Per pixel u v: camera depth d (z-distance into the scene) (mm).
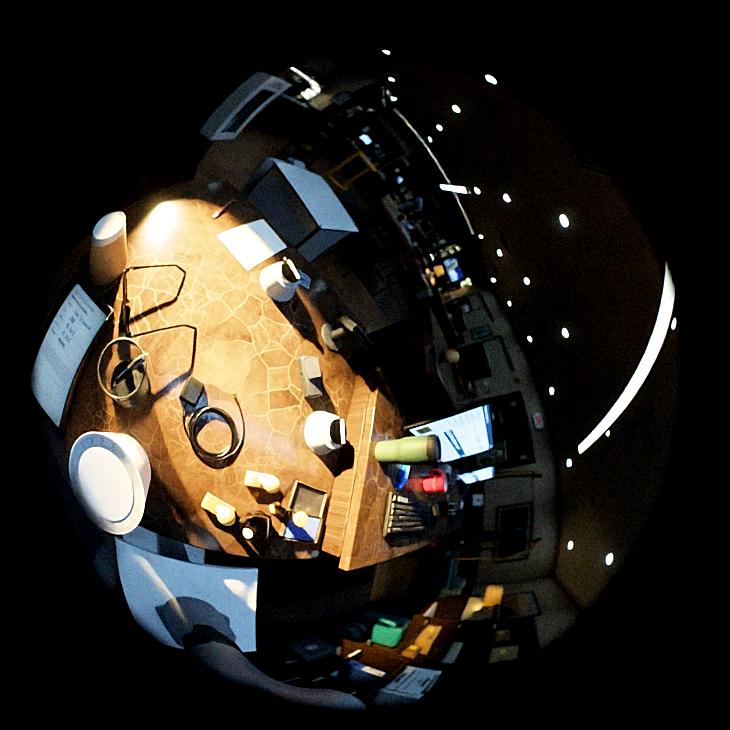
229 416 338
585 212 415
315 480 470
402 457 483
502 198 1752
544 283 1938
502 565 2025
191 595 132
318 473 484
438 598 1791
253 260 444
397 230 2097
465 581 2012
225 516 218
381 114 2282
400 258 2656
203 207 302
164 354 247
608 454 836
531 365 3879
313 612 862
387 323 3258
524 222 1602
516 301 3758
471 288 6745
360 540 401
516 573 1716
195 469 254
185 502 216
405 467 638
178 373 267
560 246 1097
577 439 1702
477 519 2971
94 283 96
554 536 1679
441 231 5641
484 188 2088
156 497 174
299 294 575
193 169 617
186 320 289
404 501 574
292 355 508
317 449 485
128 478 91
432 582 2054
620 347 636
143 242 182
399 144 3267
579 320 1305
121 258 130
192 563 185
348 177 4265
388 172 4225
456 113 722
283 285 464
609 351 828
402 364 701
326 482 497
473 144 1192
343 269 2480
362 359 766
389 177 4377
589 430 1346
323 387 578
